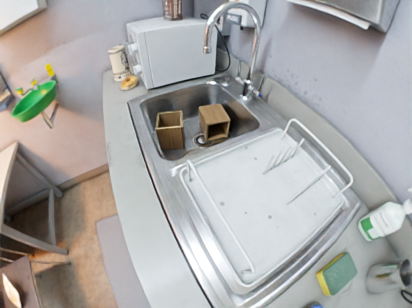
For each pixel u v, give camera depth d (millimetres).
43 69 582
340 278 231
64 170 1154
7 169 558
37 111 492
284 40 441
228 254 302
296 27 376
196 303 244
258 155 458
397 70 185
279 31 437
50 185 1075
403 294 153
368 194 348
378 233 259
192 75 694
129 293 846
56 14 420
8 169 568
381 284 184
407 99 188
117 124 526
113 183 390
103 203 1253
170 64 604
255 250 307
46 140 883
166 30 488
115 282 880
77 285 810
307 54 396
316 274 265
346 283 221
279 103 571
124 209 351
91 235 1074
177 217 347
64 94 774
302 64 430
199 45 595
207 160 423
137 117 545
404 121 213
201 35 563
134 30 483
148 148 461
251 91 581
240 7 338
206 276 275
